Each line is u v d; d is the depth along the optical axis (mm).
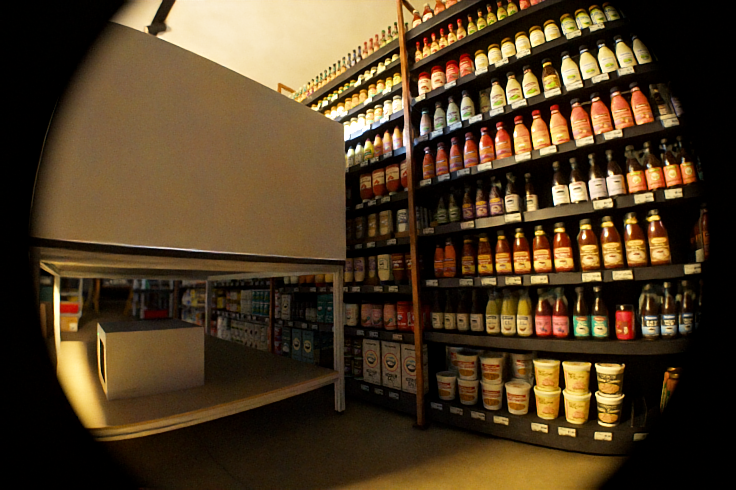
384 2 2076
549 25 1156
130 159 898
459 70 1486
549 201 1474
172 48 1021
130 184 893
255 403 1150
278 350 2269
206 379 1329
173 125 1014
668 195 839
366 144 1828
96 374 1242
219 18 2113
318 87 2237
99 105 826
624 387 1160
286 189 1371
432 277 1881
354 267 1796
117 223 855
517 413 1127
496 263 1252
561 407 1140
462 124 1382
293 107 1455
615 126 997
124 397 1002
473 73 1372
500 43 1406
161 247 951
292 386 1286
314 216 1479
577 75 1083
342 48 2549
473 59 1533
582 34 1041
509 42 1282
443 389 1347
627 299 1204
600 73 1034
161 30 2028
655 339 866
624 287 1218
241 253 1171
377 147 1764
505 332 1190
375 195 1746
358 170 1852
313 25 2274
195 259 1048
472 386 1270
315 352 1987
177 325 1297
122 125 883
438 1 1567
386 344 1589
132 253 885
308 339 2016
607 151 1011
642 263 902
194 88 1083
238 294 2772
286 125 1411
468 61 1420
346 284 1819
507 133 1277
